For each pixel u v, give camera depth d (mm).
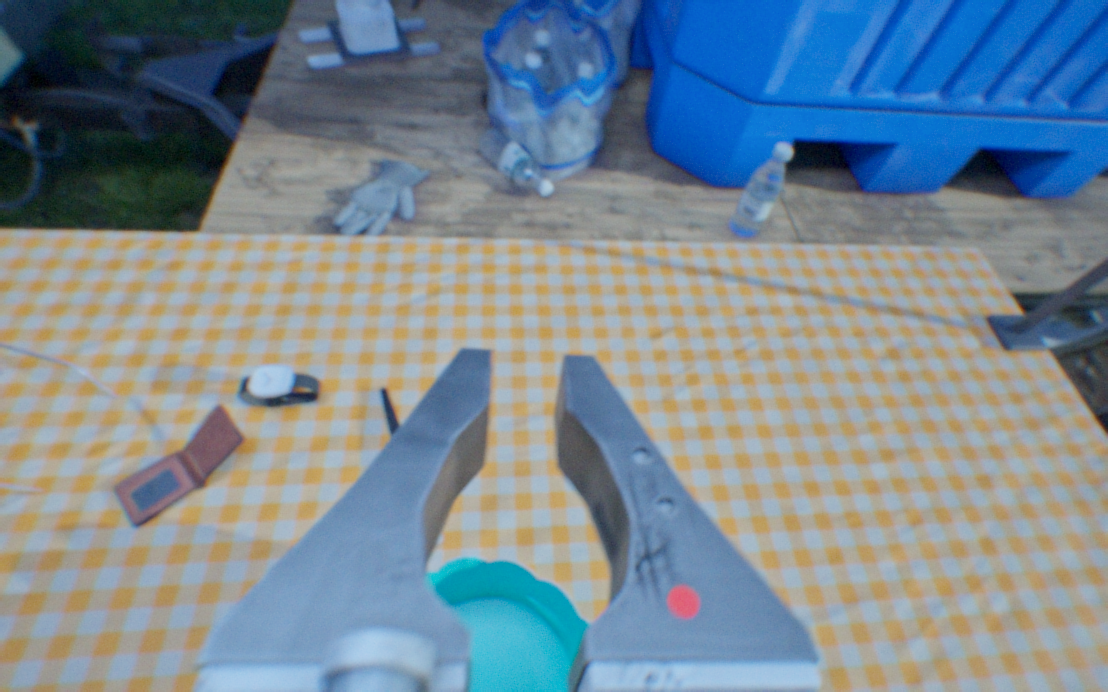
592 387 138
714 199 1200
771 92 1002
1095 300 1206
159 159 1867
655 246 786
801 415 651
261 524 522
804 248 815
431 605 92
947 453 642
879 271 804
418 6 1542
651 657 90
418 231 1057
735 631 95
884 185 1231
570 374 140
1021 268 1175
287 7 2552
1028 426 675
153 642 461
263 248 711
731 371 676
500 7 1586
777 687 90
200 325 637
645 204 1168
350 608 90
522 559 528
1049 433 672
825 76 982
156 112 1422
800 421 646
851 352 713
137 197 1783
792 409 654
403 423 121
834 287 776
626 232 1114
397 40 1372
